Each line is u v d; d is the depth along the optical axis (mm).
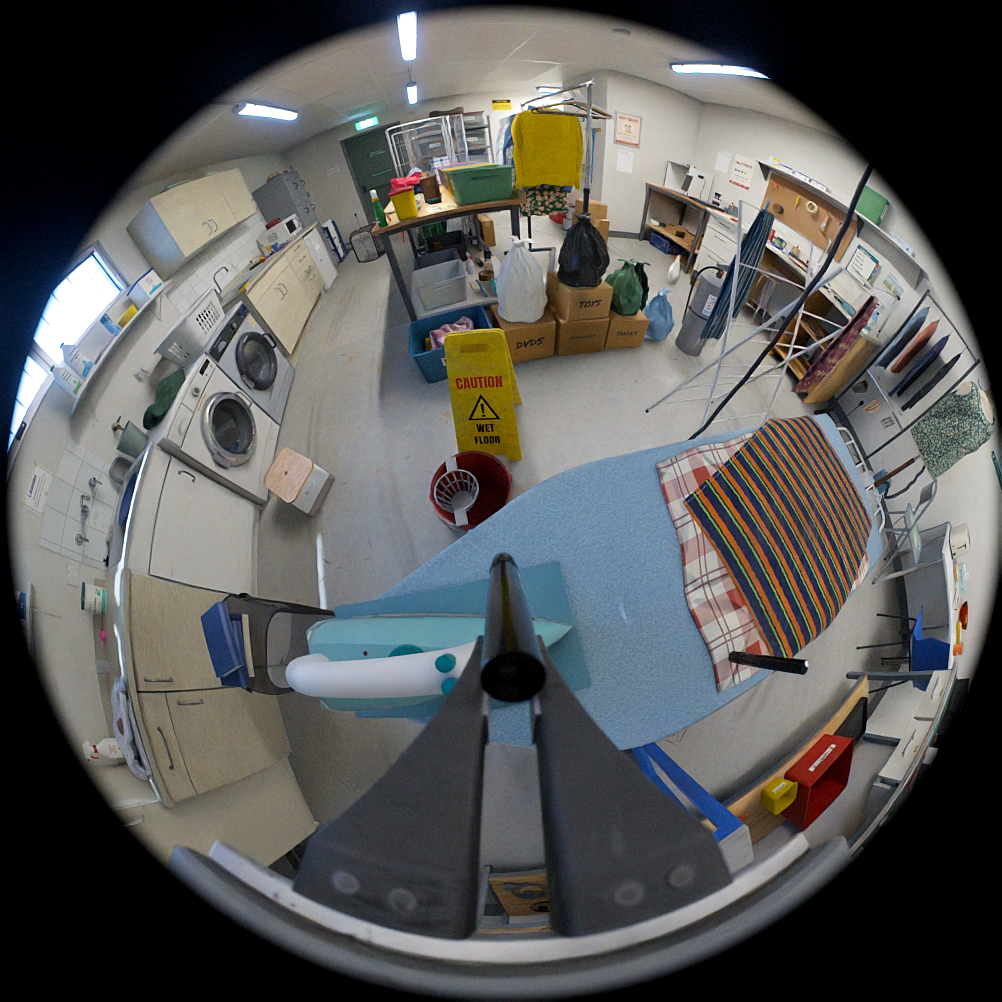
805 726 662
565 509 344
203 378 855
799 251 884
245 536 1192
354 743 924
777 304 1543
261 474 1370
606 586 308
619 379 1509
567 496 349
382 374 1671
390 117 1153
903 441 639
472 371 982
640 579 307
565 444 1376
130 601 351
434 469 1381
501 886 487
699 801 273
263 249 1425
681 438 1347
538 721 55
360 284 2334
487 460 1128
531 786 831
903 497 708
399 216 866
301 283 1768
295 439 1562
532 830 723
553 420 1430
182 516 755
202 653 631
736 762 709
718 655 259
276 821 458
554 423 1423
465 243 1778
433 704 268
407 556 1239
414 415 1513
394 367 1683
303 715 967
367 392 1625
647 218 2137
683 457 355
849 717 438
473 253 2324
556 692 60
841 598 240
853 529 274
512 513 347
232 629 609
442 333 1463
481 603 307
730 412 1393
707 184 1239
